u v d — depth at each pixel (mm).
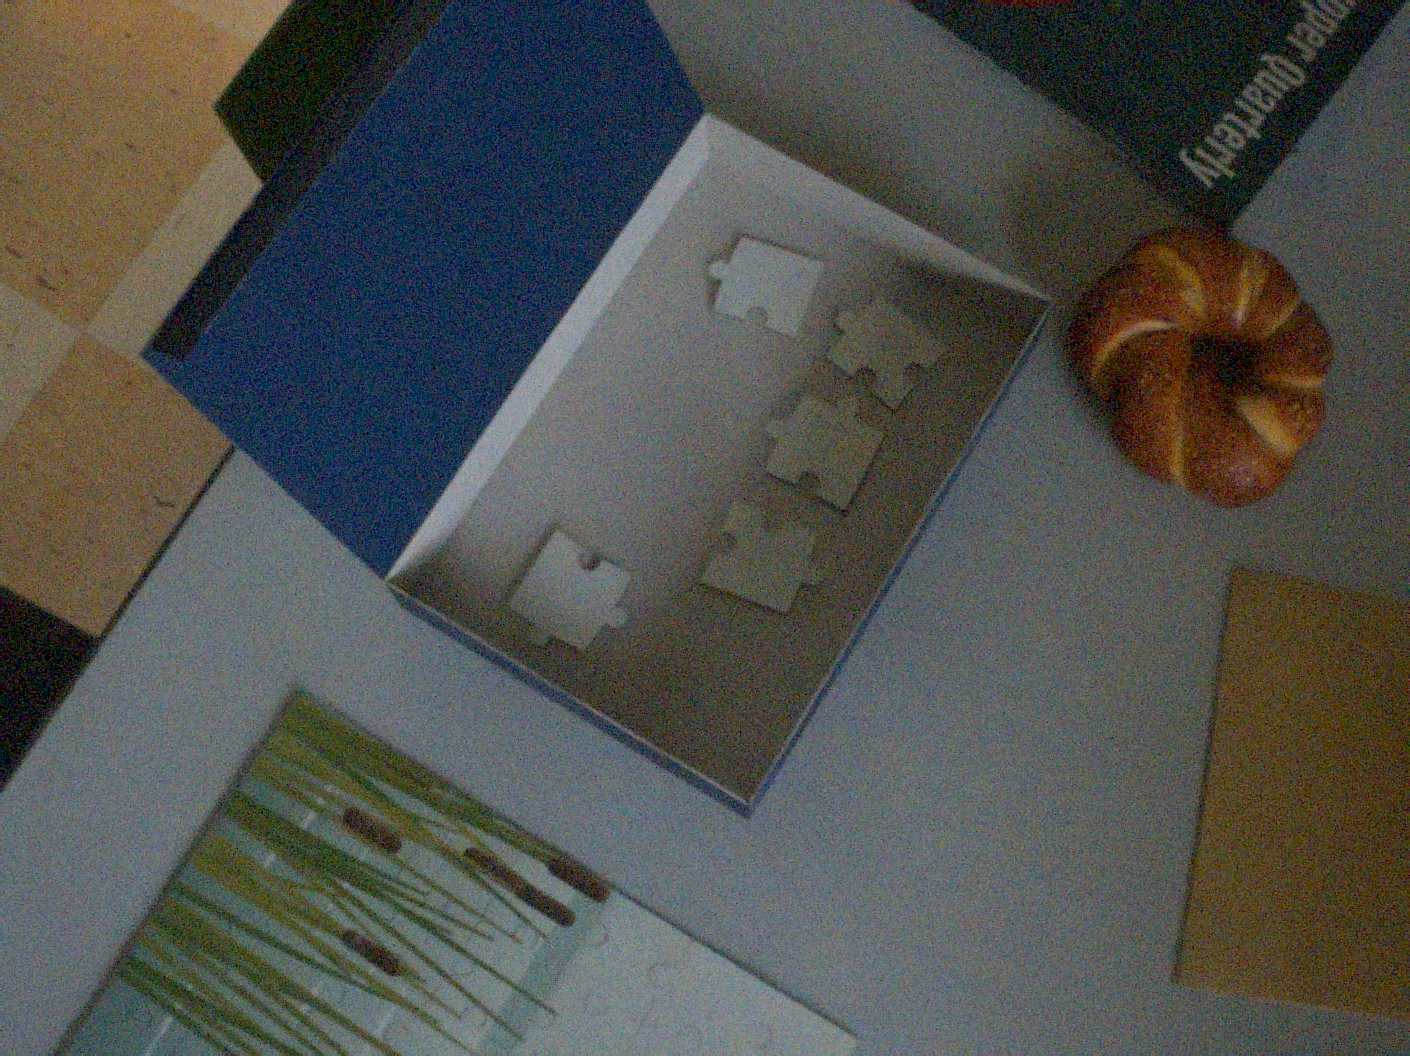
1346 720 708
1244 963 682
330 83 772
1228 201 767
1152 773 706
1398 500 735
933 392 752
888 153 785
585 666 723
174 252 1597
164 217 1608
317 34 753
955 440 746
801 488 742
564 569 732
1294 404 717
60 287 1591
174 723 721
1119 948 687
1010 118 789
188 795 713
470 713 720
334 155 577
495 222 673
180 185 1616
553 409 754
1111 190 778
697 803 708
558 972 688
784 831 704
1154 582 728
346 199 610
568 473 746
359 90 588
